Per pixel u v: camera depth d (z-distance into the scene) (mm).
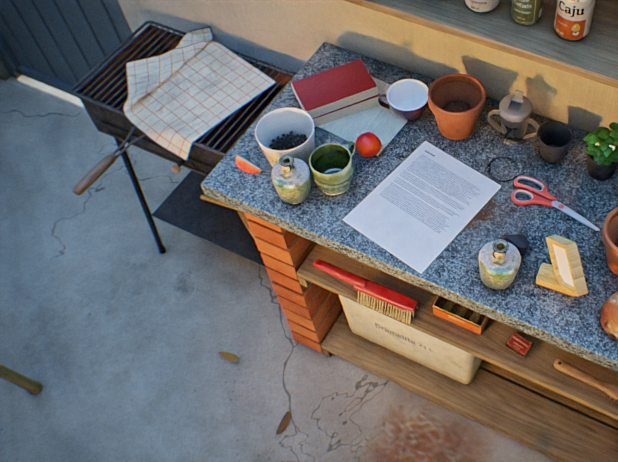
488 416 2104
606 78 1276
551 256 1435
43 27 2652
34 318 2385
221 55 2006
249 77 1953
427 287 1486
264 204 1587
